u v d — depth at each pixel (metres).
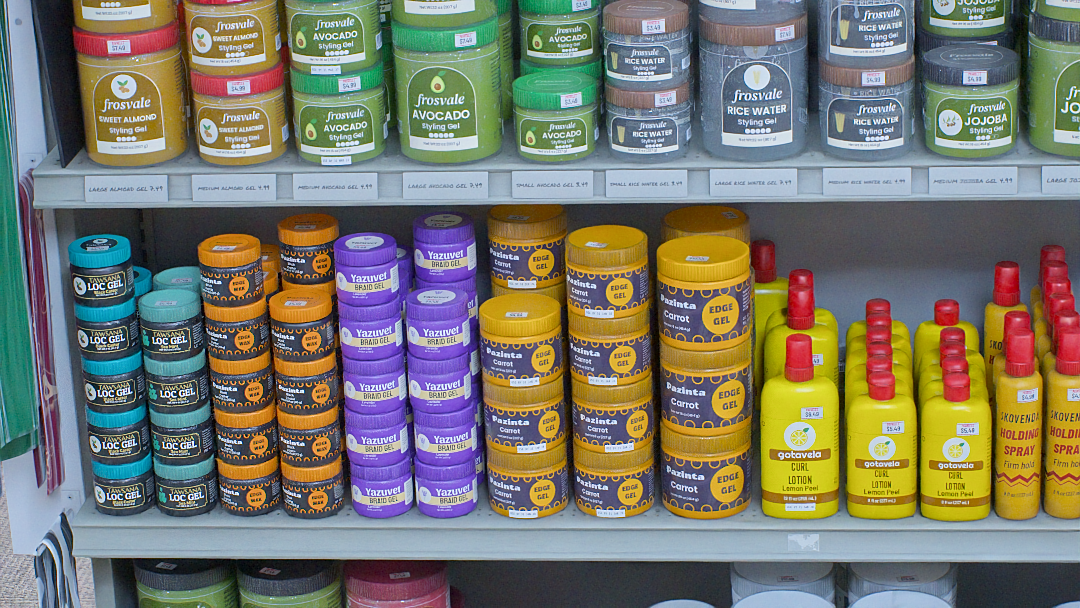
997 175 2.667
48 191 2.778
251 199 2.750
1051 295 2.859
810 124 2.812
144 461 2.912
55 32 2.779
